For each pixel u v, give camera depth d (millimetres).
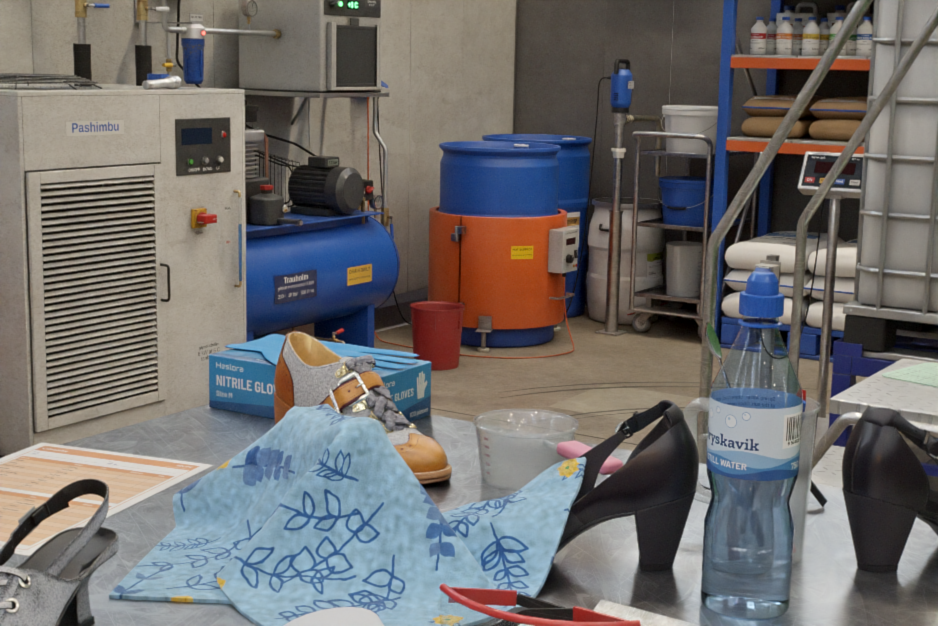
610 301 7187
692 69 7510
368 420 1173
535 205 6739
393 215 7242
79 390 4617
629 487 1181
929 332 4793
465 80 7656
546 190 6775
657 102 7641
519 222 6662
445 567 1137
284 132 6464
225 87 6109
